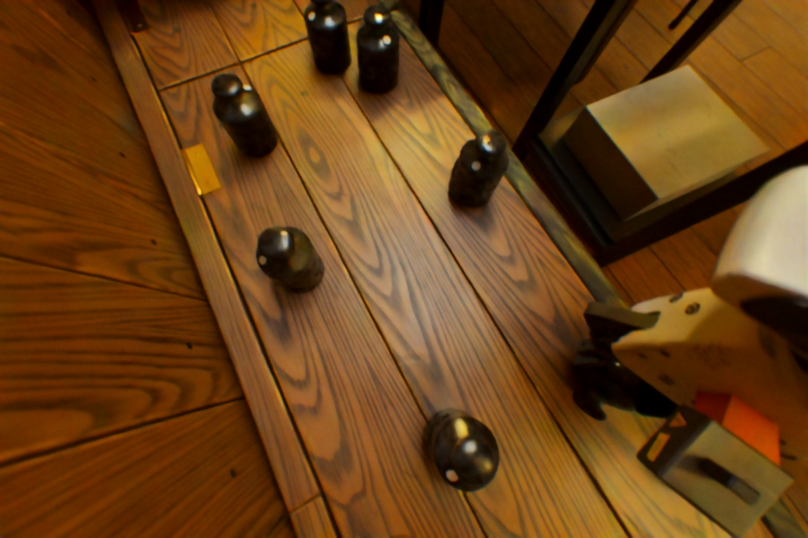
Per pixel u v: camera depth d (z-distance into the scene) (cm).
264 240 27.1
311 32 38.8
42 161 23.9
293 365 32.3
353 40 45.6
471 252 36.3
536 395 31.9
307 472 29.6
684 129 66.7
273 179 38.6
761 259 11.8
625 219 70.2
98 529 15.8
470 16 110.4
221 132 40.5
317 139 40.5
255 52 44.6
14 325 16.8
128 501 17.5
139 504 18.0
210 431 25.4
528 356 33.0
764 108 100.3
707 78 103.7
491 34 108.1
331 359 32.6
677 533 28.8
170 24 45.7
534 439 30.8
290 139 40.4
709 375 18.2
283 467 29.7
